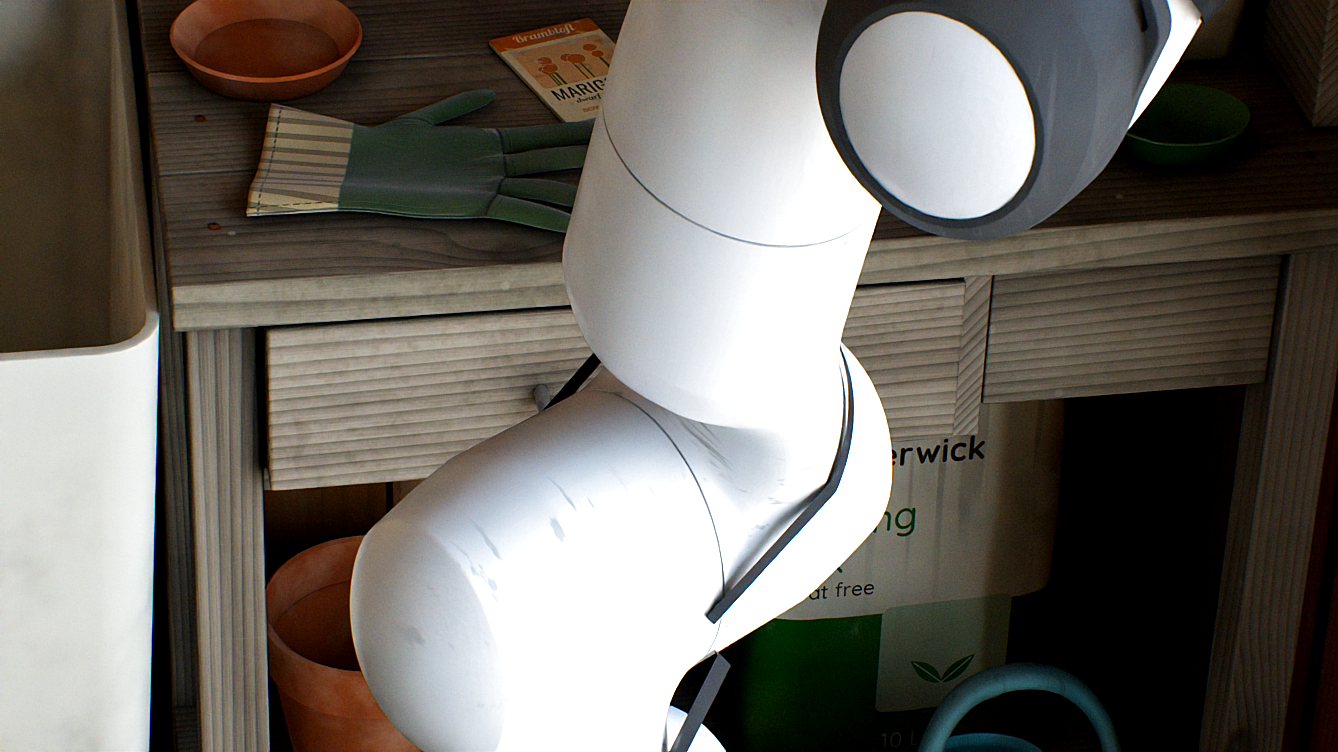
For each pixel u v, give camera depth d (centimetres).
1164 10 106.4
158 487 273.1
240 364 204.5
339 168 209.7
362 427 206.1
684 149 119.7
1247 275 216.1
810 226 121.2
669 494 133.0
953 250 207.7
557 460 132.1
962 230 110.1
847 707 269.5
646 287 123.6
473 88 219.6
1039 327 215.1
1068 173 108.0
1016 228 109.8
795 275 122.6
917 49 106.5
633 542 131.5
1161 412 284.1
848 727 270.5
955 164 107.6
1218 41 225.1
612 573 130.7
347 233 204.7
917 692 270.3
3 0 237.8
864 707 269.8
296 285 200.5
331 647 271.0
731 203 120.1
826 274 123.5
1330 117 218.9
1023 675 244.1
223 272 200.6
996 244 208.1
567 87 219.4
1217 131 217.6
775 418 128.0
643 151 121.1
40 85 240.9
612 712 132.6
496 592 128.4
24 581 204.4
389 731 259.5
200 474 207.7
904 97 107.2
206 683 215.0
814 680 267.6
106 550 204.4
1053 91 106.1
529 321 204.7
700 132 119.1
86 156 243.5
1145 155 213.9
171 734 284.7
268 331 201.9
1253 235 211.2
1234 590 228.7
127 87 222.3
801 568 138.0
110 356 197.4
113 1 233.1
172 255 201.9
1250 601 227.3
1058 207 109.4
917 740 272.5
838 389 133.6
